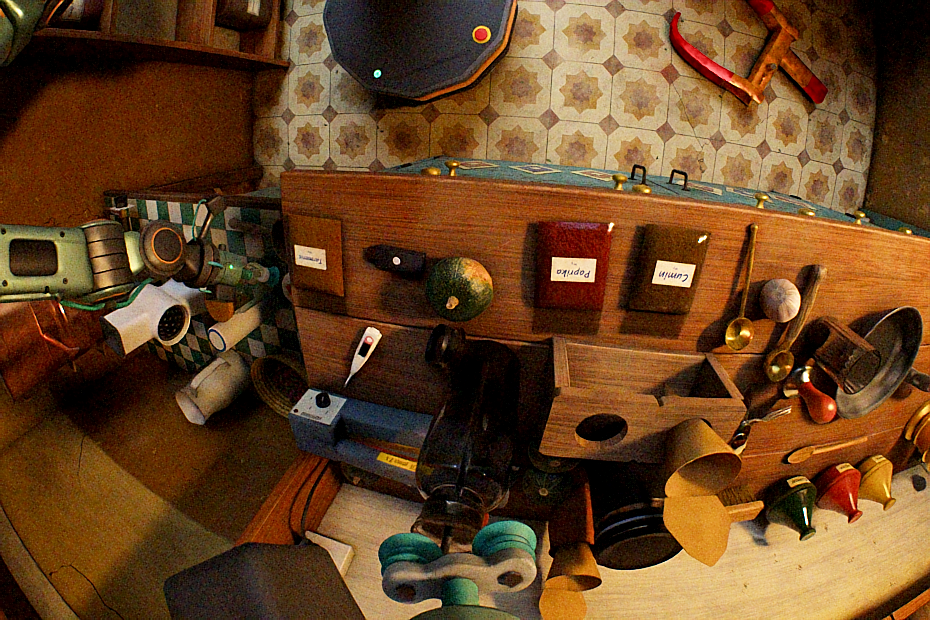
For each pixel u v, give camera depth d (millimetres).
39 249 178
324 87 1207
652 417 306
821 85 852
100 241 244
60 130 507
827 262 330
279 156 1312
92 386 609
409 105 1184
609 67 1049
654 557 284
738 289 361
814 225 323
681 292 355
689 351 390
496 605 367
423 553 130
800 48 889
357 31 892
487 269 401
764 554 370
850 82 870
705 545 208
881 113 838
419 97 950
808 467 420
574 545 385
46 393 459
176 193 647
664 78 1028
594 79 1069
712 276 362
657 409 303
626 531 277
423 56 890
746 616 271
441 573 114
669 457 280
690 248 342
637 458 324
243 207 596
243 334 535
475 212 385
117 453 466
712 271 361
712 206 343
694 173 1096
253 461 580
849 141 934
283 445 641
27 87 381
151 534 342
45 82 429
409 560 123
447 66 889
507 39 922
